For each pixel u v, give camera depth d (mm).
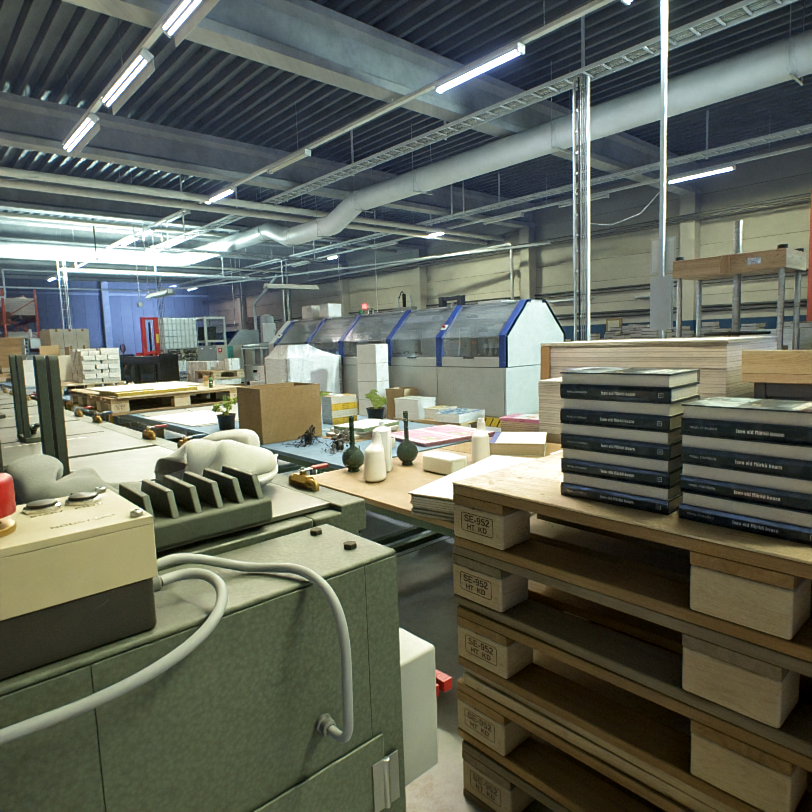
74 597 407
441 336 7559
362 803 583
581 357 3145
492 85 8784
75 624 410
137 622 438
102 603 421
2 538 397
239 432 838
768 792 879
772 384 2498
